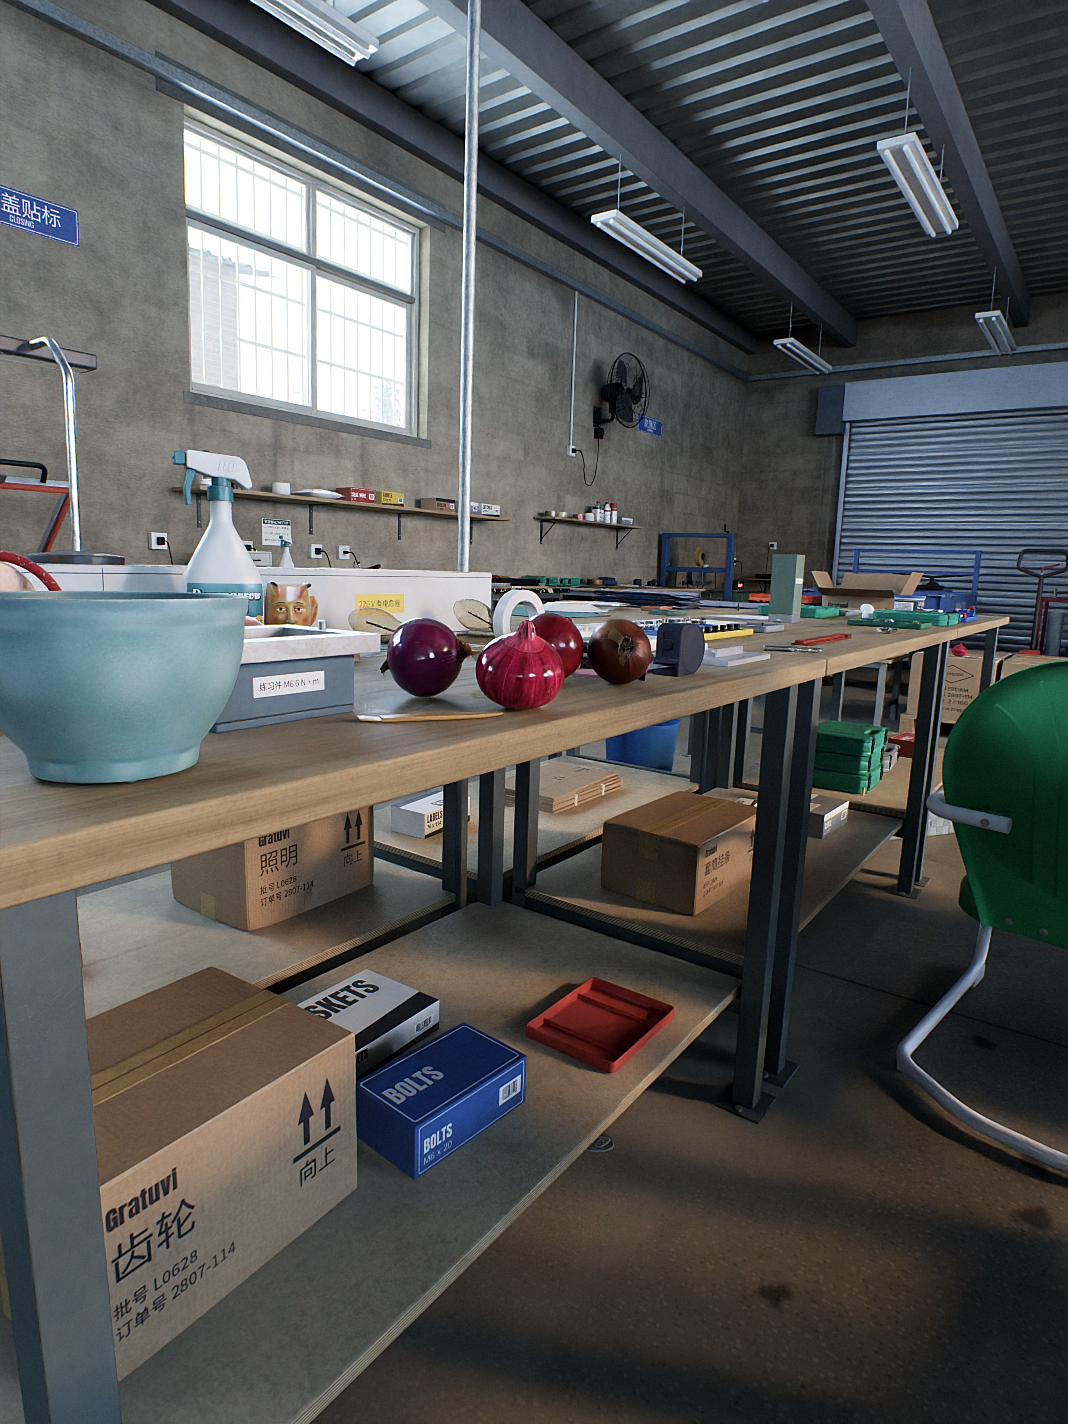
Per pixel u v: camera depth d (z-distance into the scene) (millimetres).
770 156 5518
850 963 1984
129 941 1518
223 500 1068
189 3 3854
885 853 2793
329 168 4729
